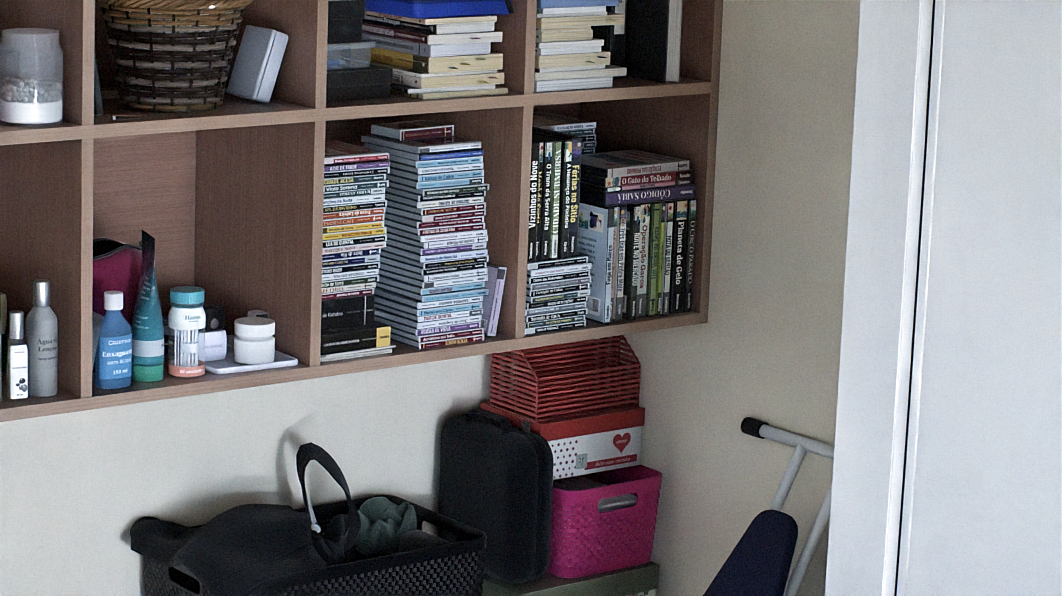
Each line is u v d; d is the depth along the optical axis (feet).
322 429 14.587
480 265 13.747
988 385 10.570
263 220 13.316
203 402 14.075
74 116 12.137
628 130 14.985
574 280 14.098
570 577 14.780
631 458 15.172
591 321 14.356
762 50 14.169
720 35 14.394
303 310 13.109
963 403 10.685
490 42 13.538
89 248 12.224
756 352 14.426
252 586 13.149
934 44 10.617
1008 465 10.525
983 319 10.559
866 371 11.006
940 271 10.718
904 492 10.981
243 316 13.546
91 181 12.169
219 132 13.563
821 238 13.956
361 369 13.299
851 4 13.622
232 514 13.606
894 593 11.095
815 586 14.231
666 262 14.491
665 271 14.499
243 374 12.906
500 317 13.970
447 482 14.915
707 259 14.621
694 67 14.507
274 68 12.955
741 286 14.471
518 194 13.755
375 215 13.381
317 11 12.777
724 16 14.374
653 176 14.370
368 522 14.453
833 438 14.023
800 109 13.987
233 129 13.457
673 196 14.451
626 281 14.394
